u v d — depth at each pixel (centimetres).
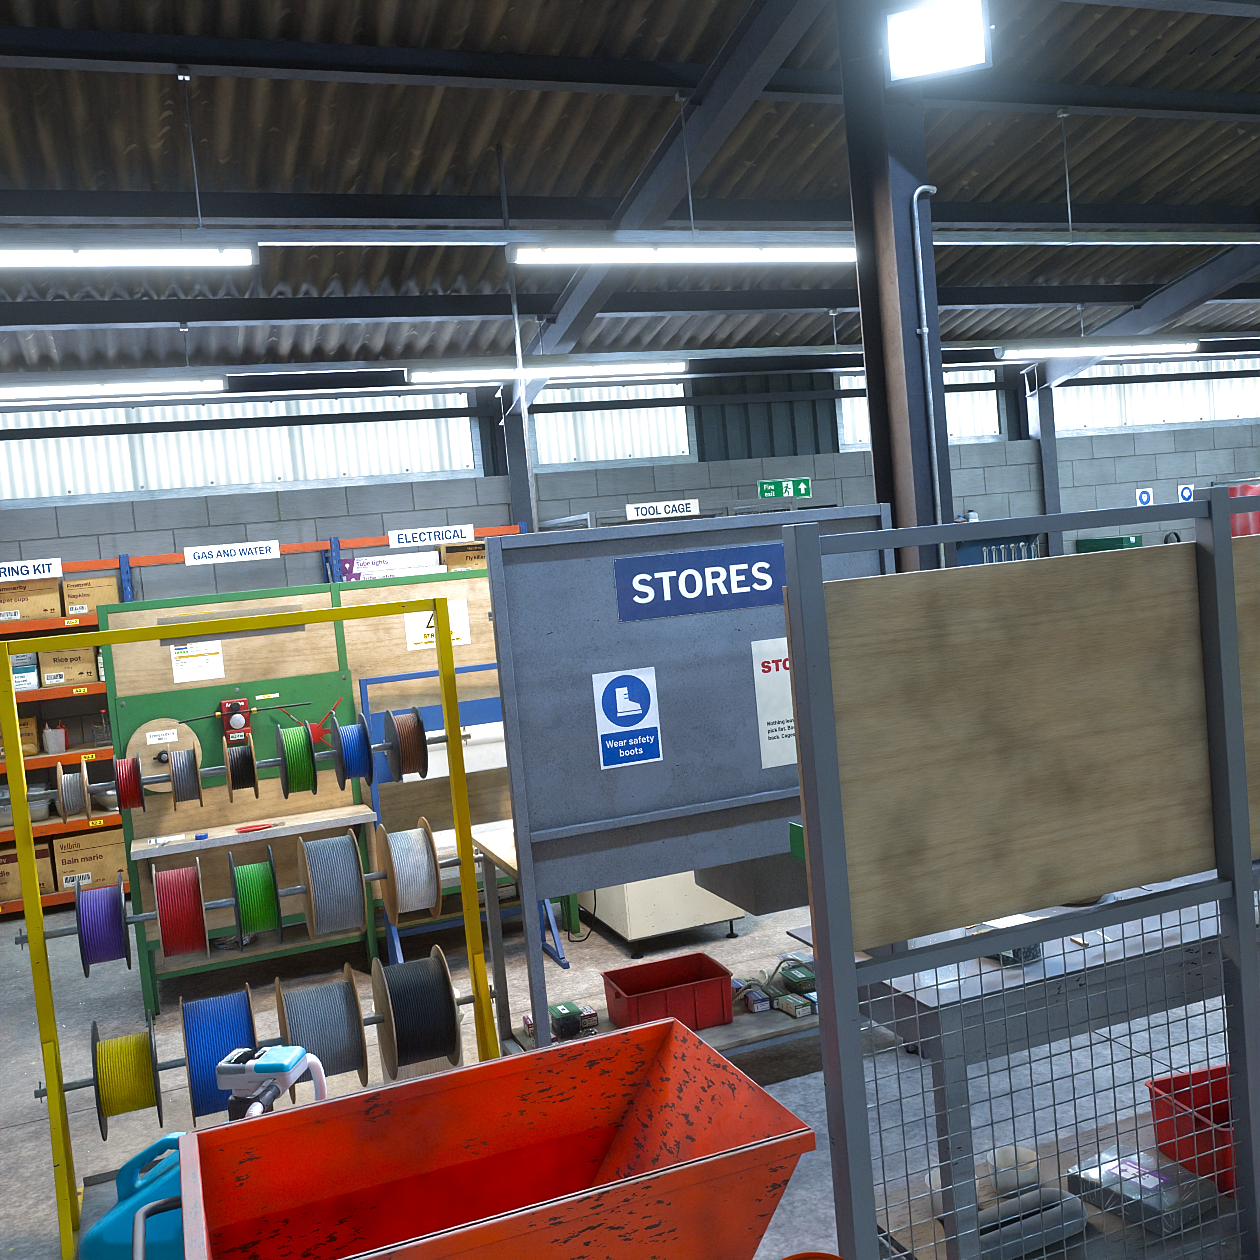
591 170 642.9
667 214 611.8
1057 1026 266.6
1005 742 247.4
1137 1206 282.8
